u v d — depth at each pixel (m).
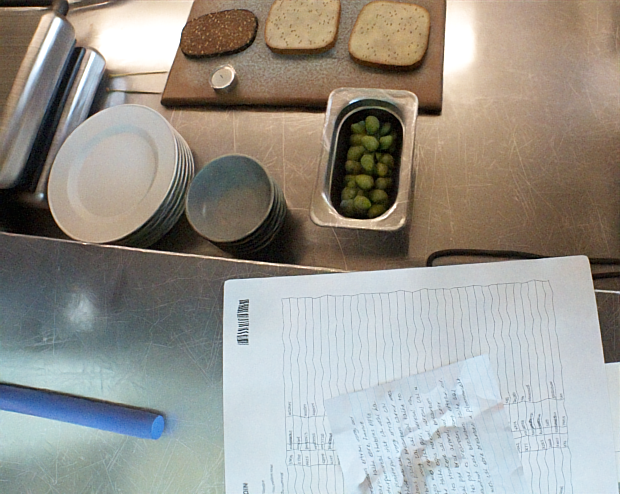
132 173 0.566
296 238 0.586
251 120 0.640
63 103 0.600
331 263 0.574
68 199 0.549
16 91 0.518
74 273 0.395
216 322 0.376
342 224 0.521
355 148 0.583
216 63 0.656
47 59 0.548
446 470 0.332
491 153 0.608
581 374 0.350
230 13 0.673
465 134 0.618
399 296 0.376
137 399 0.359
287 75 0.642
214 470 0.341
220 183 0.545
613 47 0.651
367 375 0.358
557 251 0.565
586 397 0.344
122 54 0.693
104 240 0.526
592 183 0.589
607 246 0.564
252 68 0.649
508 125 0.619
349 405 0.352
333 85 0.633
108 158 0.574
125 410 0.342
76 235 0.530
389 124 0.591
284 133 0.631
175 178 0.555
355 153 0.582
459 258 0.569
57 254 0.401
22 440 0.351
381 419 0.347
